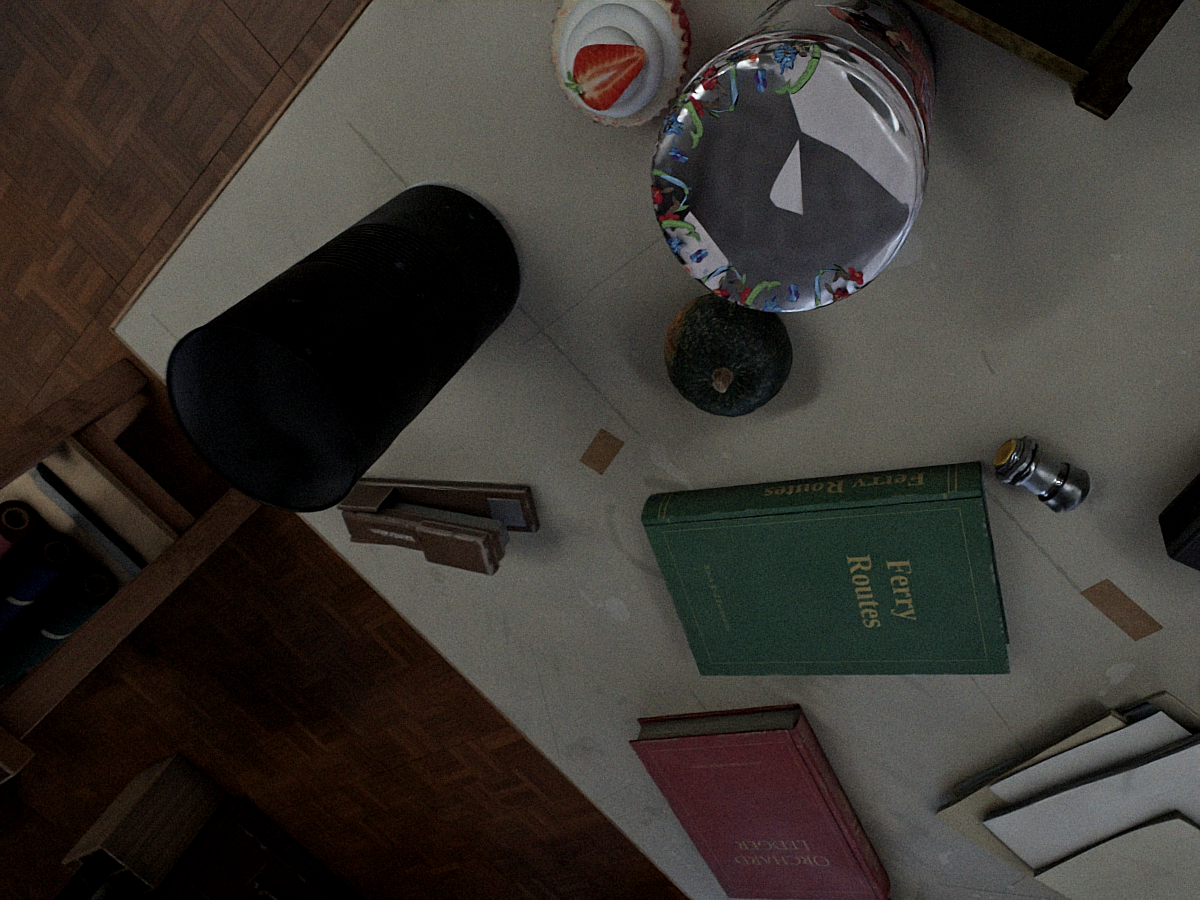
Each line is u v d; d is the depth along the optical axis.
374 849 2.732
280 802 2.756
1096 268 0.457
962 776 0.688
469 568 0.640
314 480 0.469
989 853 0.727
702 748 0.727
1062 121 0.425
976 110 0.434
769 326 0.496
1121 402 0.490
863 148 0.316
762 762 0.713
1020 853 0.682
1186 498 0.496
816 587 0.591
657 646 0.715
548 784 2.238
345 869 2.873
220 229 0.621
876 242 0.332
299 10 1.320
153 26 1.411
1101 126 0.421
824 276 0.346
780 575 0.595
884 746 0.697
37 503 1.849
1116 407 0.493
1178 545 0.486
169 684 2.565
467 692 2.131
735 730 0.712
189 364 0.436
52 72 1.520
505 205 0.542
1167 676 0.579
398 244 0.477
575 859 2.396
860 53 0.314
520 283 0.562
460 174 0.540
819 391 0.545
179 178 1.559
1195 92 0.403
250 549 2.088
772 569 0.595
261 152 0.576
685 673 0.722
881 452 0.554
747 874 0.805
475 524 0.642
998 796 0.671
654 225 0.519
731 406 0.516
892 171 0.317
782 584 0.599
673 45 0.422
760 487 0.586
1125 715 0.598
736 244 0.350
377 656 2.165
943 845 0.739
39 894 3.998
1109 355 0.478
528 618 0.746
